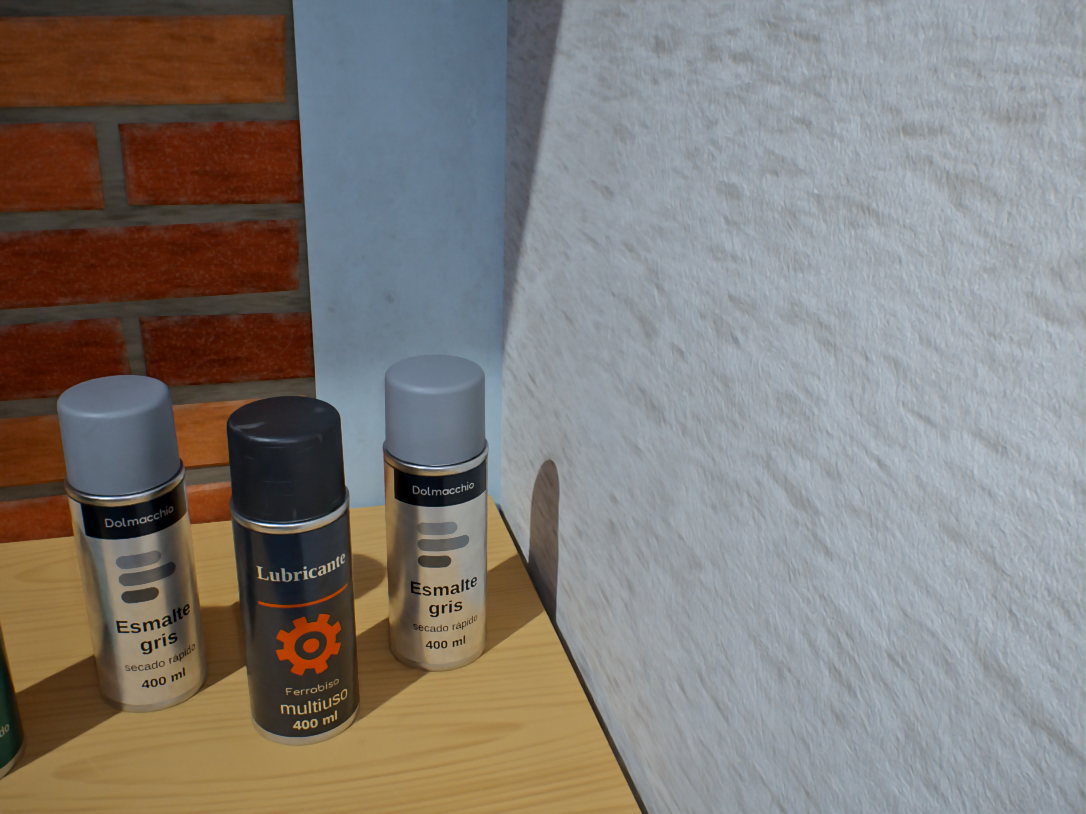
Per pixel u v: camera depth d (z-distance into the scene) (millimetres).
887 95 318
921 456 316
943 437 305
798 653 403
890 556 337
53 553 796
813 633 390
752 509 432
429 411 608
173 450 597
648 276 525
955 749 311
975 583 296
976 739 301
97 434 563
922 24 299
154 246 760
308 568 568
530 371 774
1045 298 261
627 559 592
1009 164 269
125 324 779
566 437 694
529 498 809
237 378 814
